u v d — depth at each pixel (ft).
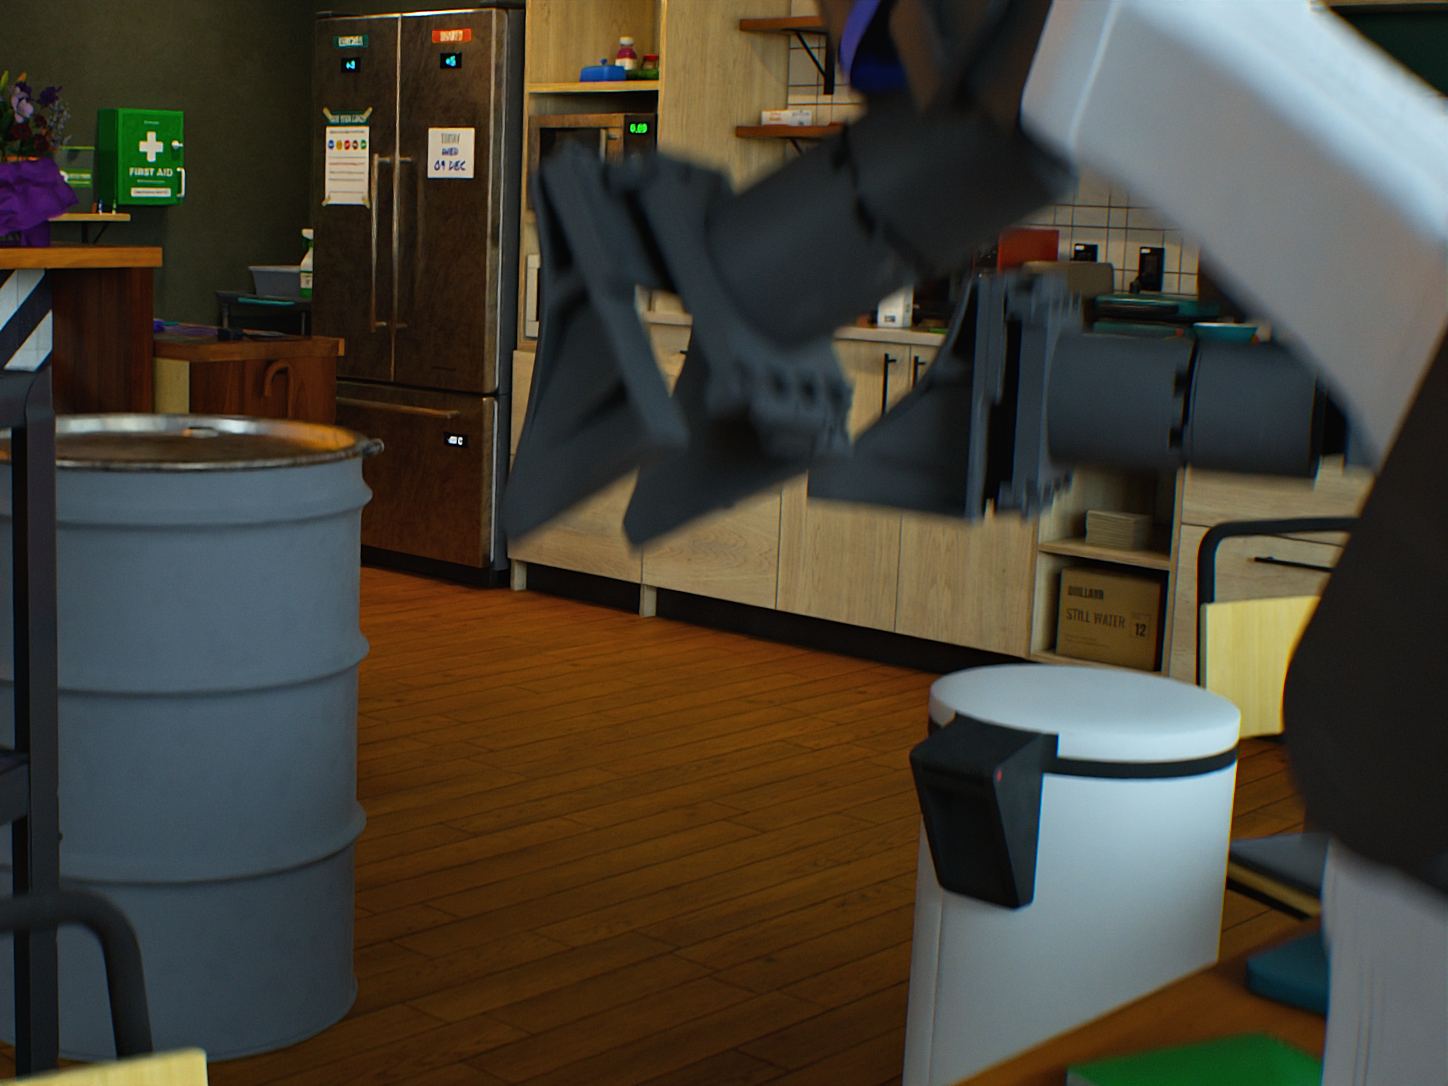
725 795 15.151
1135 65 1.795
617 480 2.289
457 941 12.104
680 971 11.691
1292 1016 4.415
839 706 17.845
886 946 12.123
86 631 9.969
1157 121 1.780
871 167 2.175
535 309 22.101
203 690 9.983
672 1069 10.368
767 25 20.848
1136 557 17.355
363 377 23.608
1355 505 15.948
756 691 18.332
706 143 21.089
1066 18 1.852
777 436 2.349
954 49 1.980
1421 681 1.425
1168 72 1.762
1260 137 1.664
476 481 22.469
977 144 2.111
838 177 2.199
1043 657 18.076
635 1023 10.944
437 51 22.263
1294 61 1.680
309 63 27.149
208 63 26.127
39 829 7.132
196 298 26.499
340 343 18.069
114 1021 4.028
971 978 7.946
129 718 10.012
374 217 22.942
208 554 9.938
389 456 23.419
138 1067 3.972
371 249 23.008
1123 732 7.586
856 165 2.187
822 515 19.626
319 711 10.452
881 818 14.639
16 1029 7.440
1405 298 1.503
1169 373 2.832
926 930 8.183
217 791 10.143
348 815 10.856
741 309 2.280
